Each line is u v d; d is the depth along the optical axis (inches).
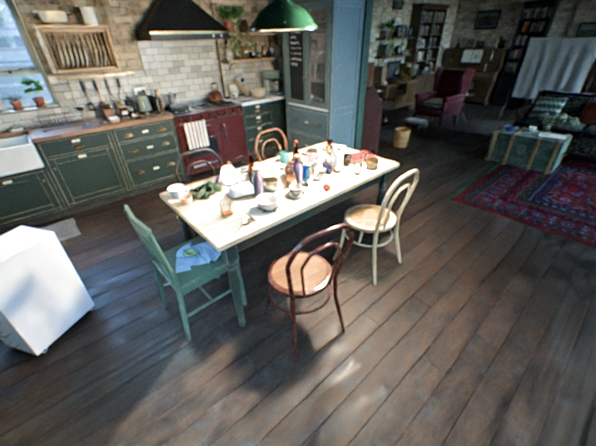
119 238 115.99
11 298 64.65
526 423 57.90
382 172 91.96
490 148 172.49
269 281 68.16
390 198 139.10
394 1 246.28
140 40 139.43
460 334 75.37
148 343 75.28
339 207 132.89
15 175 114.36
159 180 152.06
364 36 143.93
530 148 158.51
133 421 59.86
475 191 142.42
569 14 257.15
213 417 60.16
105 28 124.33
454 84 235.93
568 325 76.91
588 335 74.25
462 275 93.70
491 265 97.40
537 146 155.59
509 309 81.78
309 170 85.38
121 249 109.79
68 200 129.03
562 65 220.55
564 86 223.90
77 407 62.44
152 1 140.07
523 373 66.38
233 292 71.62
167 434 57.74
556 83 226.51
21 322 67.16
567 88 222.93
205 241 82.26
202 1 153.81
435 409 60.44
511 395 62.42
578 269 94.82
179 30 135.03
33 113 127.05
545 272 94.58
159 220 126.98
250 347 73.60
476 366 68.03
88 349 74.20
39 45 120.95
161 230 120.20
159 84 154.82
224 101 172.91
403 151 194.81
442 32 295.22
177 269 72.30
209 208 73.82
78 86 133.51
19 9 113.71
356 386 64.80
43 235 70.09
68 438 57.56
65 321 77.11
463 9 312.42
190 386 65.65
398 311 82.09
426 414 59.68
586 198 133.89
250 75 186.83
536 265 96.88
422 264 98.66
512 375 66.05
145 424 59.34
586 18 250.66
